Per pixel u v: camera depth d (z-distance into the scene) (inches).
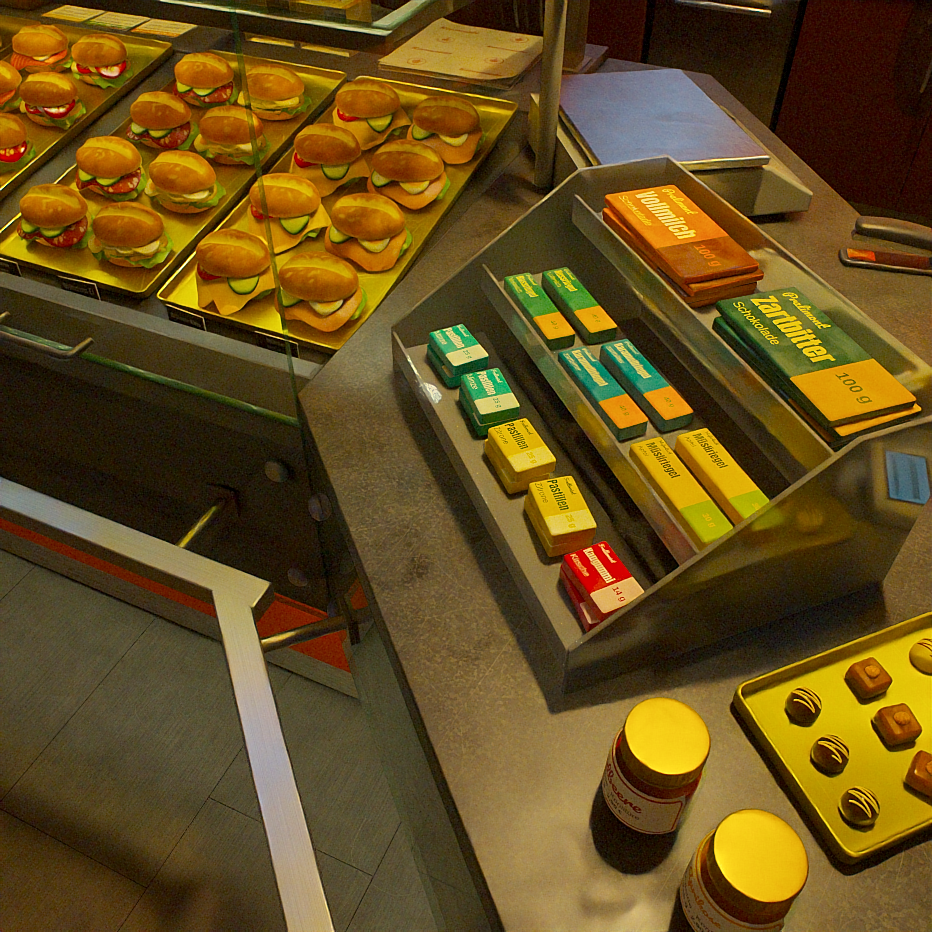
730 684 26.40
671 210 32.81
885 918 21.53
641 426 28.91
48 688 66.34
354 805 60.02
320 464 33.86
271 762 32.93
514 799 23.75
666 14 112.00
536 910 21.66
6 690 66.16
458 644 27.37
